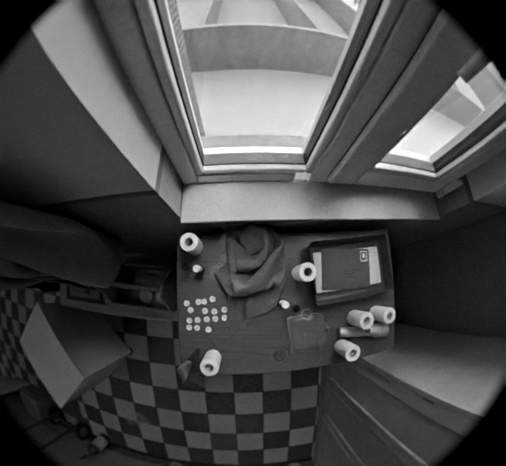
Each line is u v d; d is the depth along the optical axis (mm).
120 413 1055
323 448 874
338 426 789
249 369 482
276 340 502
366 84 205
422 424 280
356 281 531
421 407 317
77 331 846
